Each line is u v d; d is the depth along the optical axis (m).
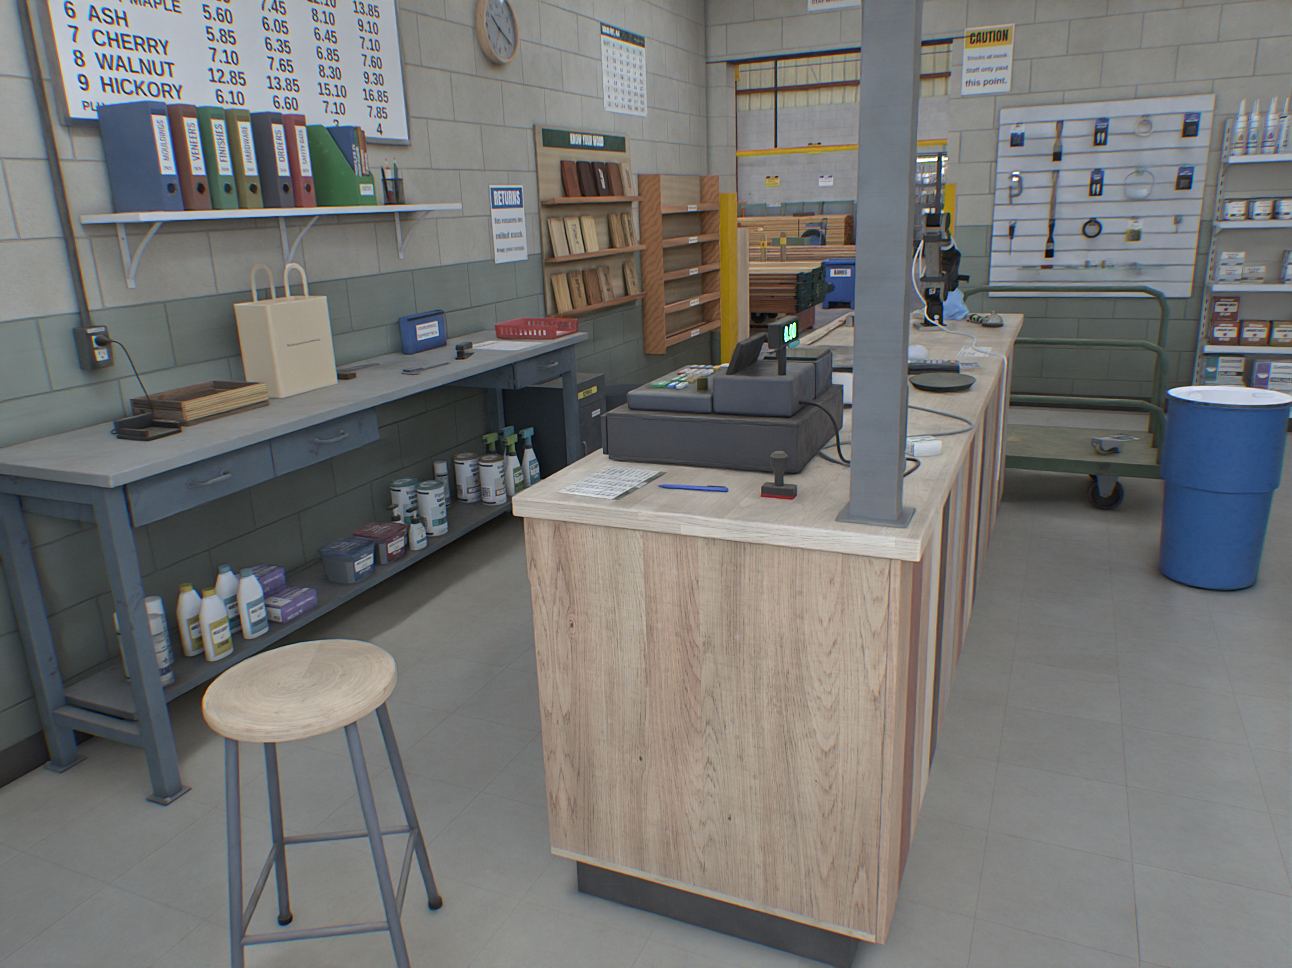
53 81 2.513
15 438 2.507
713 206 6.710
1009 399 4.345
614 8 5.416
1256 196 5.614
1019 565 3.777
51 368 2.581
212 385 2.950
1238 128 5.340
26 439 2.534
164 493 2.365
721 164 6.921
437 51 3.988
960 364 3.008
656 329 6.104
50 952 1.964
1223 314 5.683
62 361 2.608
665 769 1.865
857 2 6.256
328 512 3.613
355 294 3.651
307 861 2.210
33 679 2.560
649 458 2.006
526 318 4.367
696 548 1.702
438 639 3.325
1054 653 3.055
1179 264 5.896
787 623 1.668
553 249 4.926
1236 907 1.961
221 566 2.921
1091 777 2.409
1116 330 6.157
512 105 4.539
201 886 2.141
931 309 3.747
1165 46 5.640
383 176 3.570
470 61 4.205
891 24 1.387
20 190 2.467
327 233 3.489
